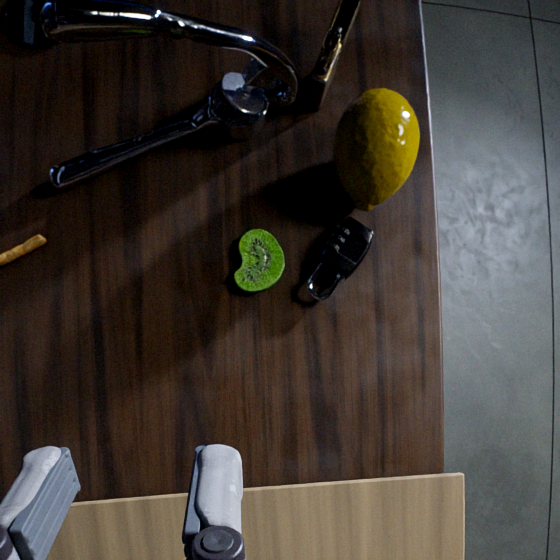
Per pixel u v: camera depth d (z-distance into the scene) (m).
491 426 1.149
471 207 1.054
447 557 0.396
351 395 0.379
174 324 0.361
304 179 0.347
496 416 1.145
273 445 0.382
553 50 0.988
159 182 0.341
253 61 0.280
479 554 1.204
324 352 0.372
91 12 0.193
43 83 0.320
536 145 1.033
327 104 0.337
